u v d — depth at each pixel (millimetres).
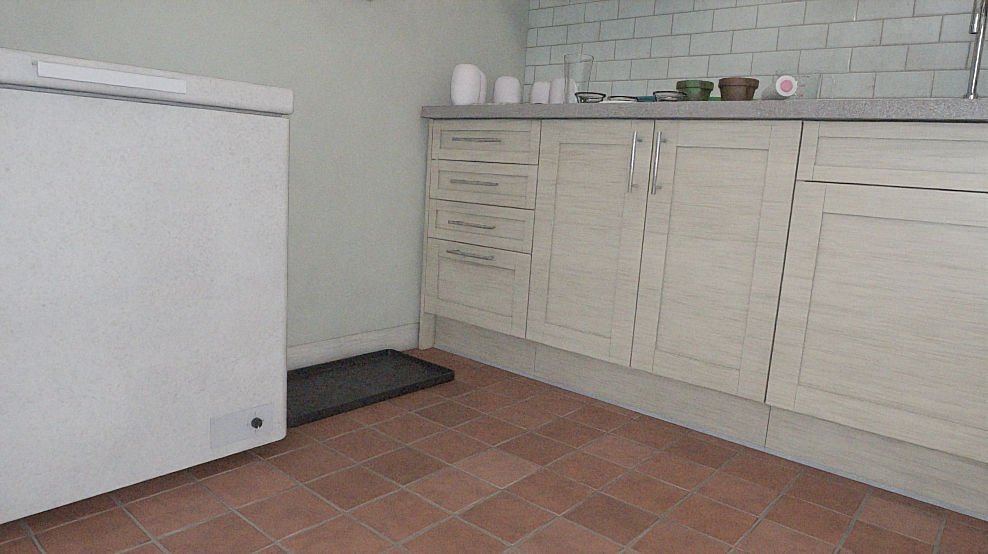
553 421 1850
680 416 1871
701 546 1252
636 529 1301
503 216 2156
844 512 1415
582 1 2537
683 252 1764
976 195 1321
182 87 1181
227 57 1767
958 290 1362
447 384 2104
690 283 1758
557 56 2635
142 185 1190
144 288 1221
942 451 1452
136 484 1344
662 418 1907
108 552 1108
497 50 2601
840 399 1527
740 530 1317
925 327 1408
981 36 1675
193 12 1678
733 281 1680
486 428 1766
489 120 2160
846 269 1503
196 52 1701
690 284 1758
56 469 1148
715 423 1803
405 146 2310
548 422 1839
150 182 1200
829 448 1612
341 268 2178
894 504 1463
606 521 1326
